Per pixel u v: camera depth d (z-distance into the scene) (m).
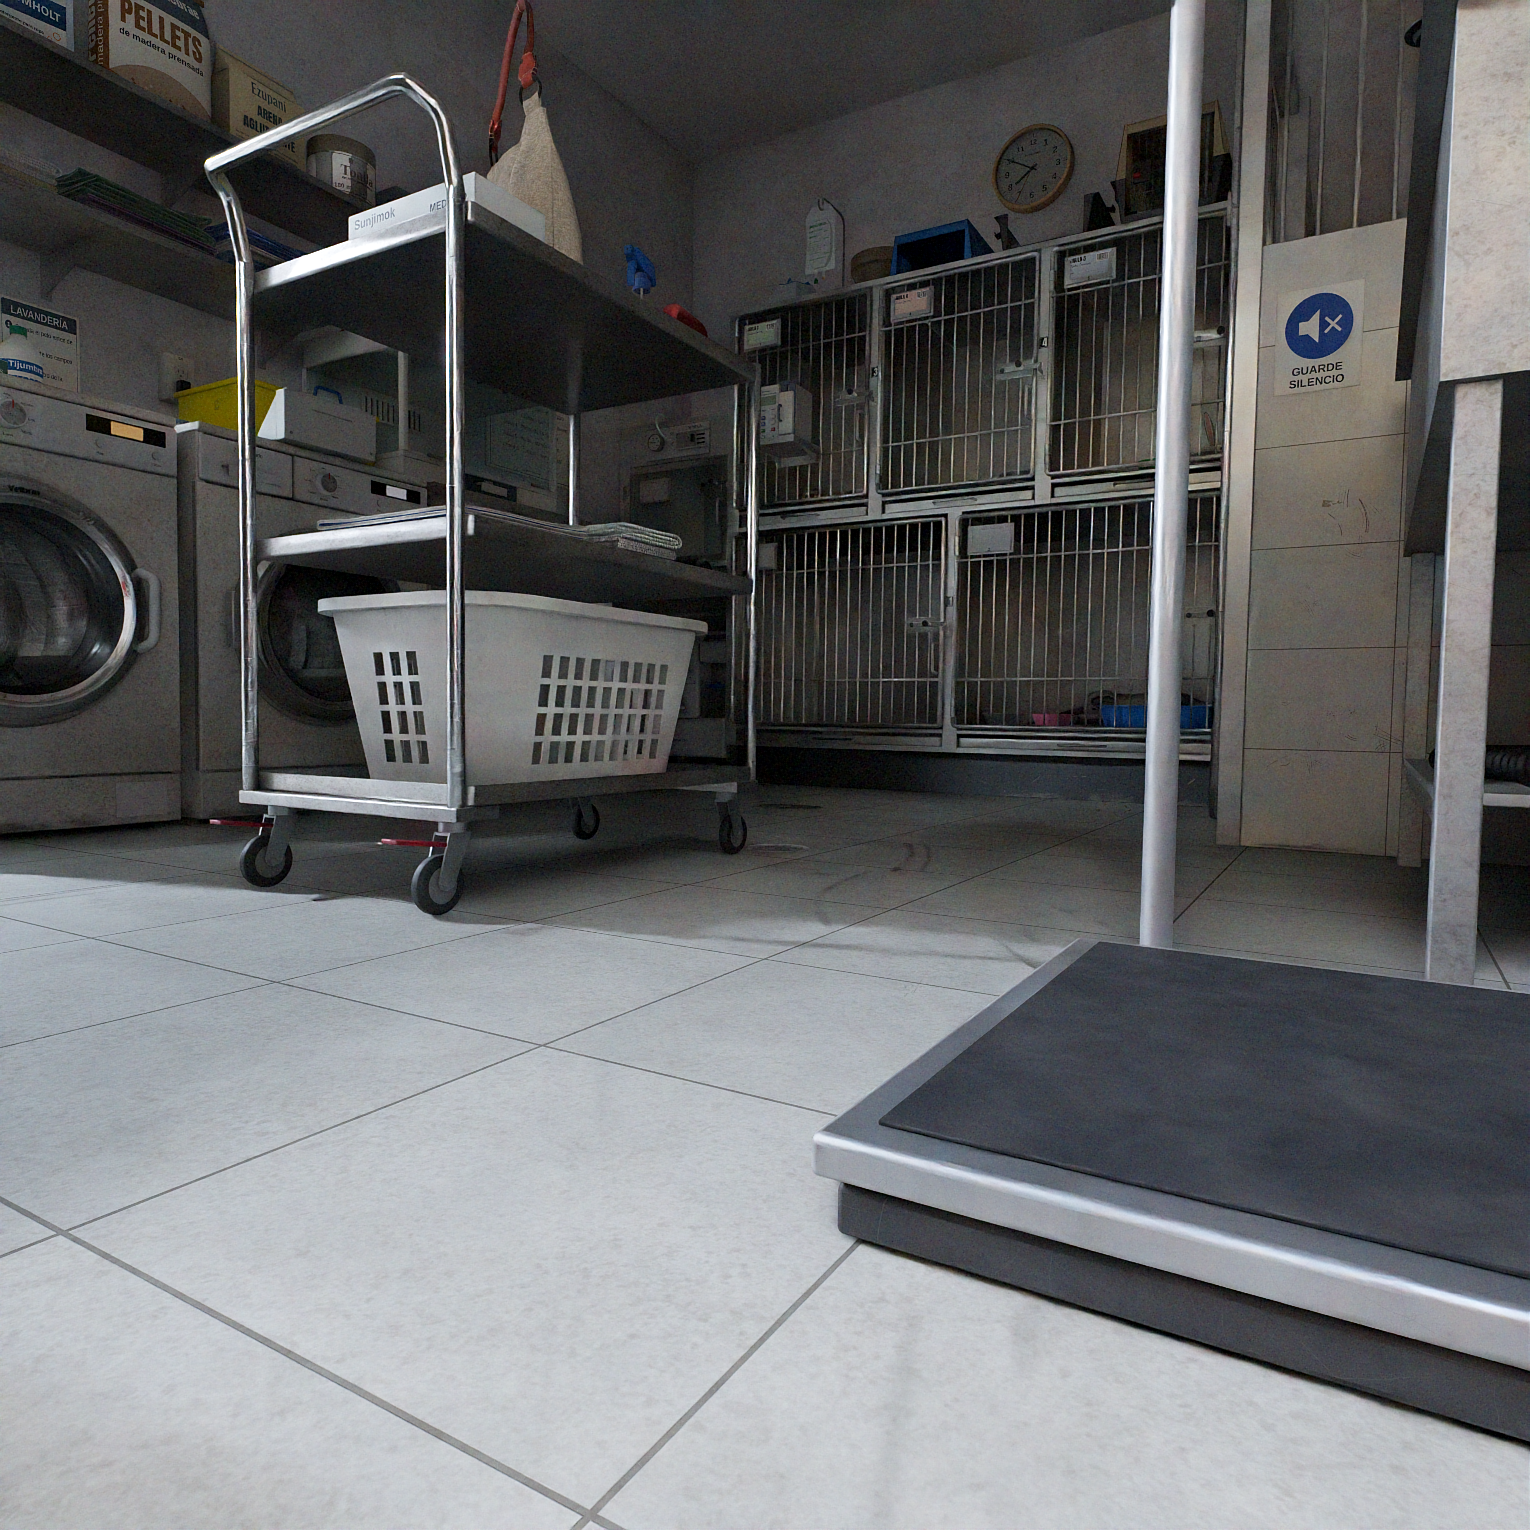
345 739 2.445
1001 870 1.696
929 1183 0.453
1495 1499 0.334
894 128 4.092
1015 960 1.067
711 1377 0.389
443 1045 0.770
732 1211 0.519
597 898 1.387
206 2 2.686
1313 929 1.249
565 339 1.586
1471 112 0.873
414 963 1.017
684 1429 0.361
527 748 1.423
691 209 4.581
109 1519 0.317
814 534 3.734
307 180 2.629
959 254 3.544
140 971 0.972
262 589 2.199
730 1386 0.384
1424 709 1.790
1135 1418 0.370
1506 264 0.865
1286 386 2.001
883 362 3.399
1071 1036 0.626
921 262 3.611
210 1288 0.444
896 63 3.864
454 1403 0.373
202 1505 0.323
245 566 1.422
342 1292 0.442
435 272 1.350
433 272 1.350
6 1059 0.726
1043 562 3.836
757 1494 0.331
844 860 1.787
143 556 2.048
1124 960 0.825
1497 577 1.842
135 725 2.047
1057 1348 0.410
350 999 0.888
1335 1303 0.373
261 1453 0.346
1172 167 0.875
